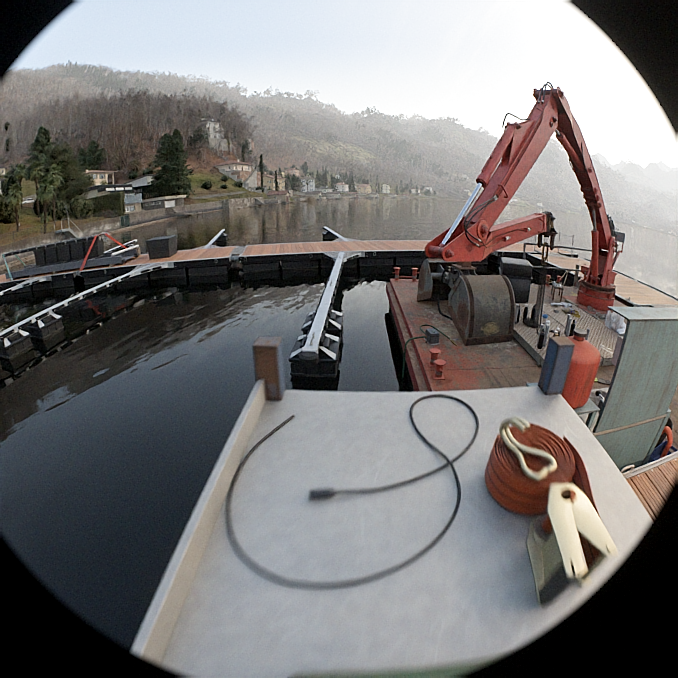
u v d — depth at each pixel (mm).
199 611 209
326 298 6679
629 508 245
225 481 364
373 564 272
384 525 321
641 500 995
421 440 458
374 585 247
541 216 3773
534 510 287
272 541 303
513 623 172
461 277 4505
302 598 235
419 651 169
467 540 284
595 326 4489
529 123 3291
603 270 5461
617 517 242
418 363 4264
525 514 299
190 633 183
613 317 4333
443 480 378
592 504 236
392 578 253
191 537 260
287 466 419
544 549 234
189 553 249
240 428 434
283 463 425
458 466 399
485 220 3152
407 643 179
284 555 285
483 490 350
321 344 4844
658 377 1220
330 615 216
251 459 430
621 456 1397
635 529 211
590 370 1270
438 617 201
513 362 3903
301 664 165
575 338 1373
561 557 184
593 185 4474
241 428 436
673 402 2392
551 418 462
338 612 219
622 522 231
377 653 173
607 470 321
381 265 12112
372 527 319
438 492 360
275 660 167
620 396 1275
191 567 246
